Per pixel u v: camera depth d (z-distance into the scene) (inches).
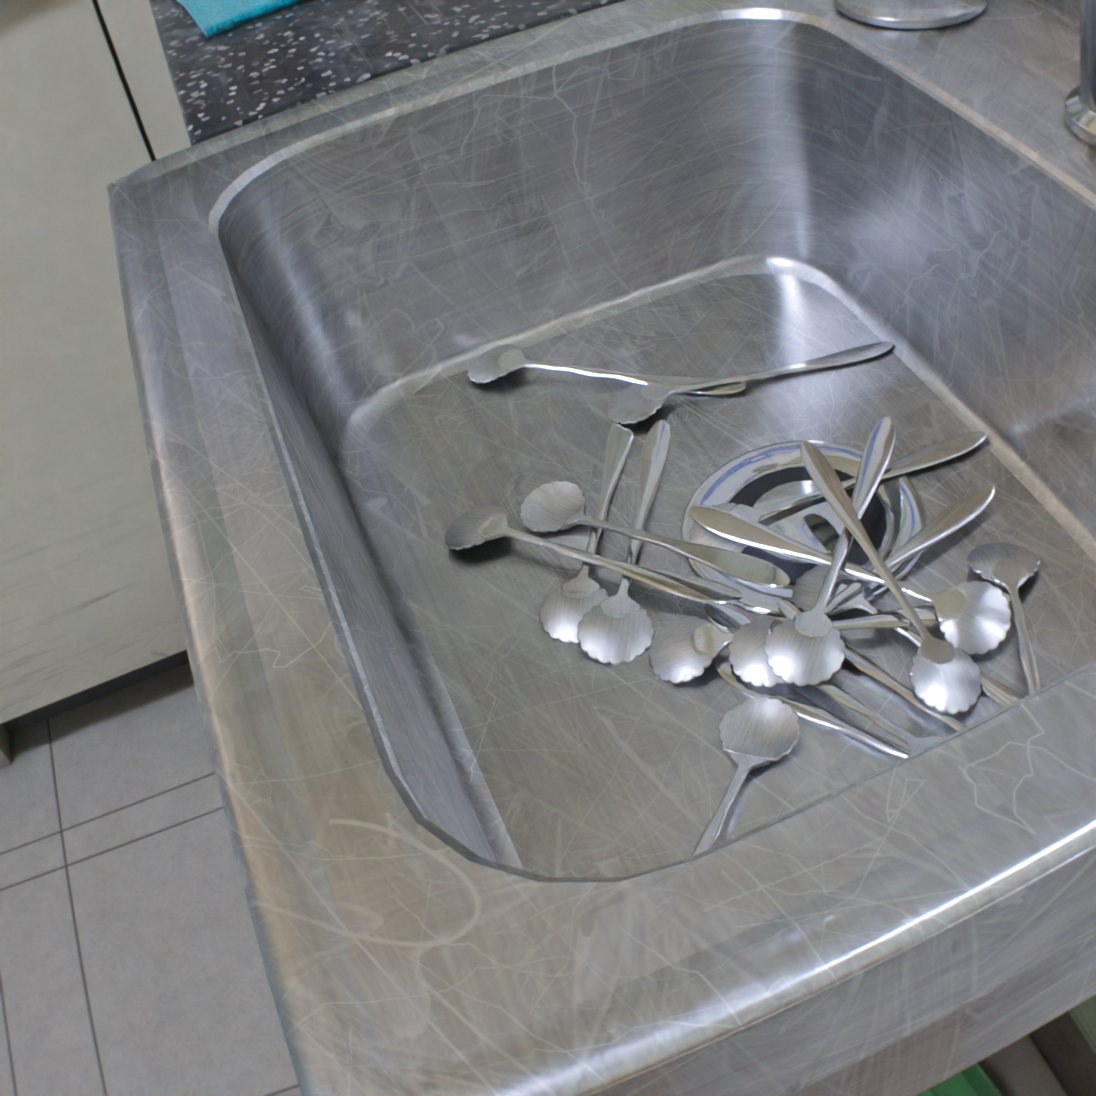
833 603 17.17
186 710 57.83
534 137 21.25
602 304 23.37
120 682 59.20
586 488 20.19
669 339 22.50
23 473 47.55
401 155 20.68
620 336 22.82
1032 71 17.75
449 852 10.22
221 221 19.05
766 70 21.34
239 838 10.61
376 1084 8.77
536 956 9.39
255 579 12.90
